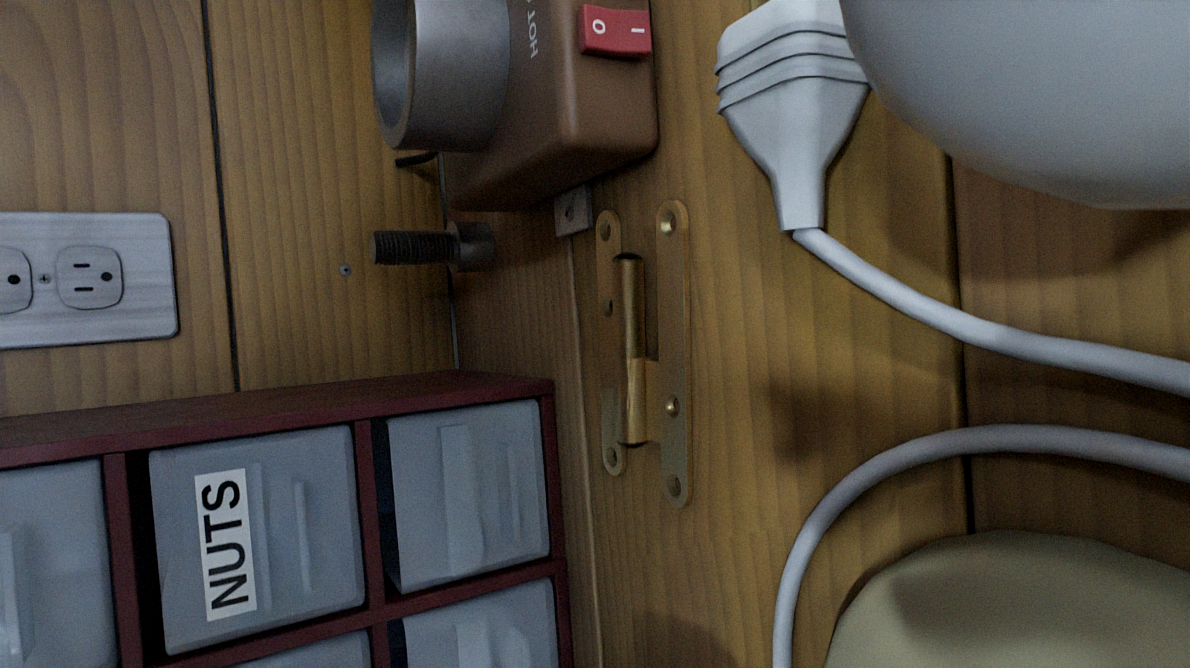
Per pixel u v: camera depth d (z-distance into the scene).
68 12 0.360
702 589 0.236
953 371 0.150
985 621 0.127
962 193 0.143
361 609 0.285
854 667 0.156
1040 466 0.134
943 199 0.149
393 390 0.330
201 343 0.387
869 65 0.066
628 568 0.280
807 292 0.184
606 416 0.281
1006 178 0.066
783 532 0.199
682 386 0.233
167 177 0.380
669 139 0.233
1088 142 0.052
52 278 0.350
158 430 0.248
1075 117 0.051
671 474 0.243
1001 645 0.124
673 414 0.240
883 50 0.061
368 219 0.433
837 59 0.152
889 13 0.058
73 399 0.358
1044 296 0.131
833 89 0.152
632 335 0.248
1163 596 0.108
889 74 0.062
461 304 0.443
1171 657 0.104
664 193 0.238
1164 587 0.109
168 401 0.364
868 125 0.163
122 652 0.243
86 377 0.361
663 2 0.230
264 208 0.404
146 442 0.246
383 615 0.286
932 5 0.054
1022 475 0.137
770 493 0.202
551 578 0.330
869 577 0.173
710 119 0.213
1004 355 0.138
